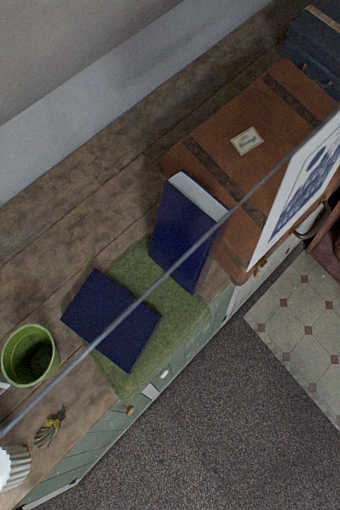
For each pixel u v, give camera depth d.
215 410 1.624
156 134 1.139
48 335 0.800
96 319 0.891
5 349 0.786
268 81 1.023
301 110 0.987
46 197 1.050
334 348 1.730
